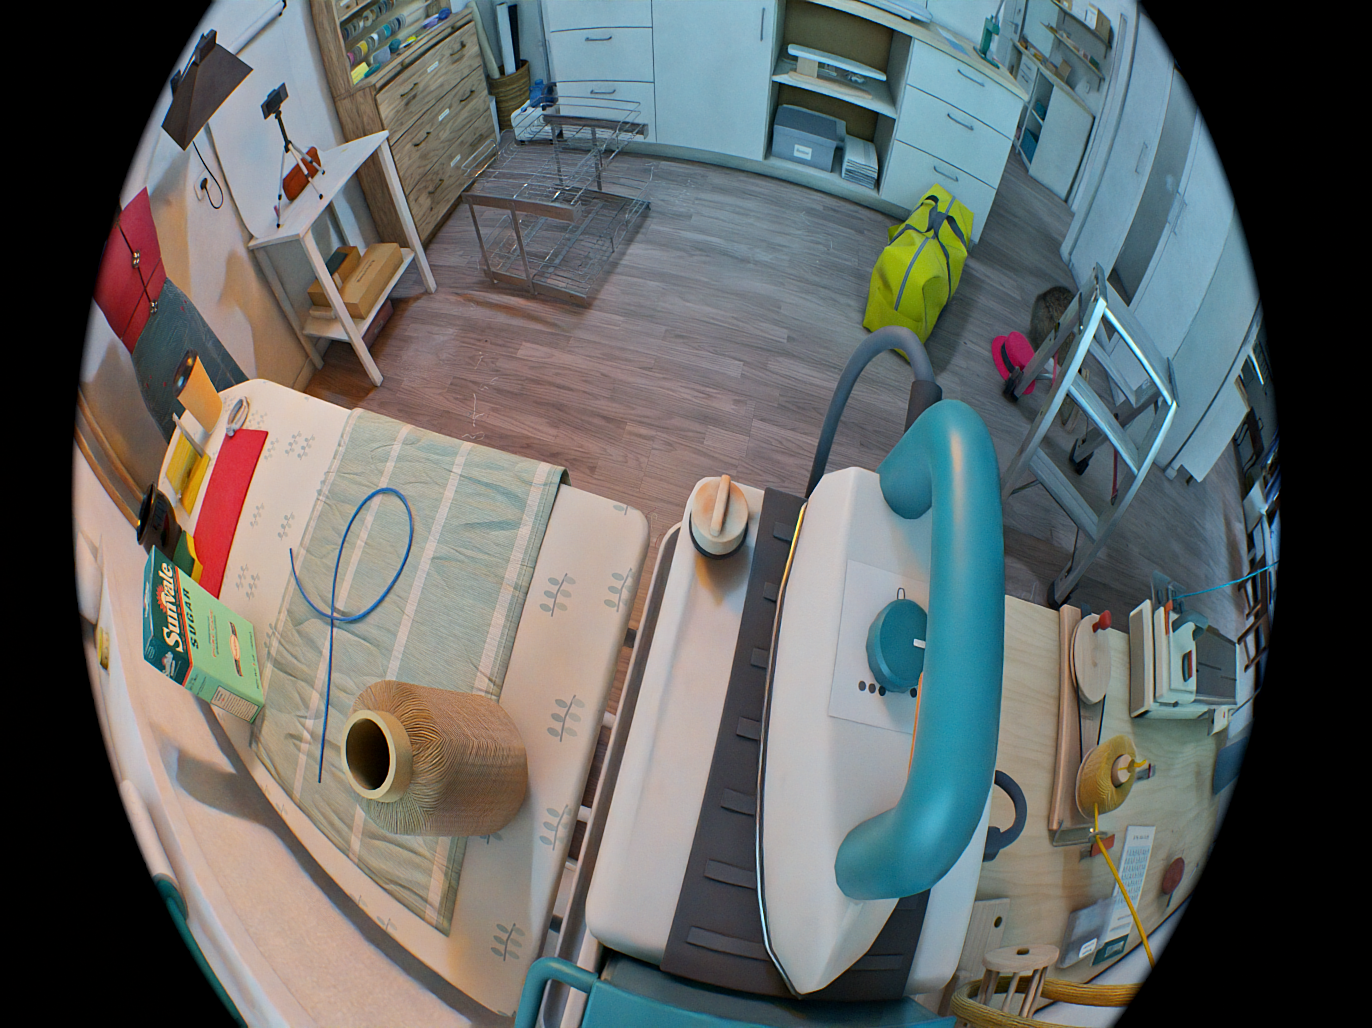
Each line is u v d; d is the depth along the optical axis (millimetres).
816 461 353
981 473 140
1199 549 1231
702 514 272
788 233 1959
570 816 298
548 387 1605
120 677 116
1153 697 356
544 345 1688
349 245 1714
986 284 1895
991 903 338
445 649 343
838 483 240
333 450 428
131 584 278
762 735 230
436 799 170
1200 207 551
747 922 193
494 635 350
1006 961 215
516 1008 228
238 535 384
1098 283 809
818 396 1576
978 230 1833
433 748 176
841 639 199
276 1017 65
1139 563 1256
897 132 1678
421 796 165
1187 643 335
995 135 1430
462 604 359
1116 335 1562
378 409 1600
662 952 191
